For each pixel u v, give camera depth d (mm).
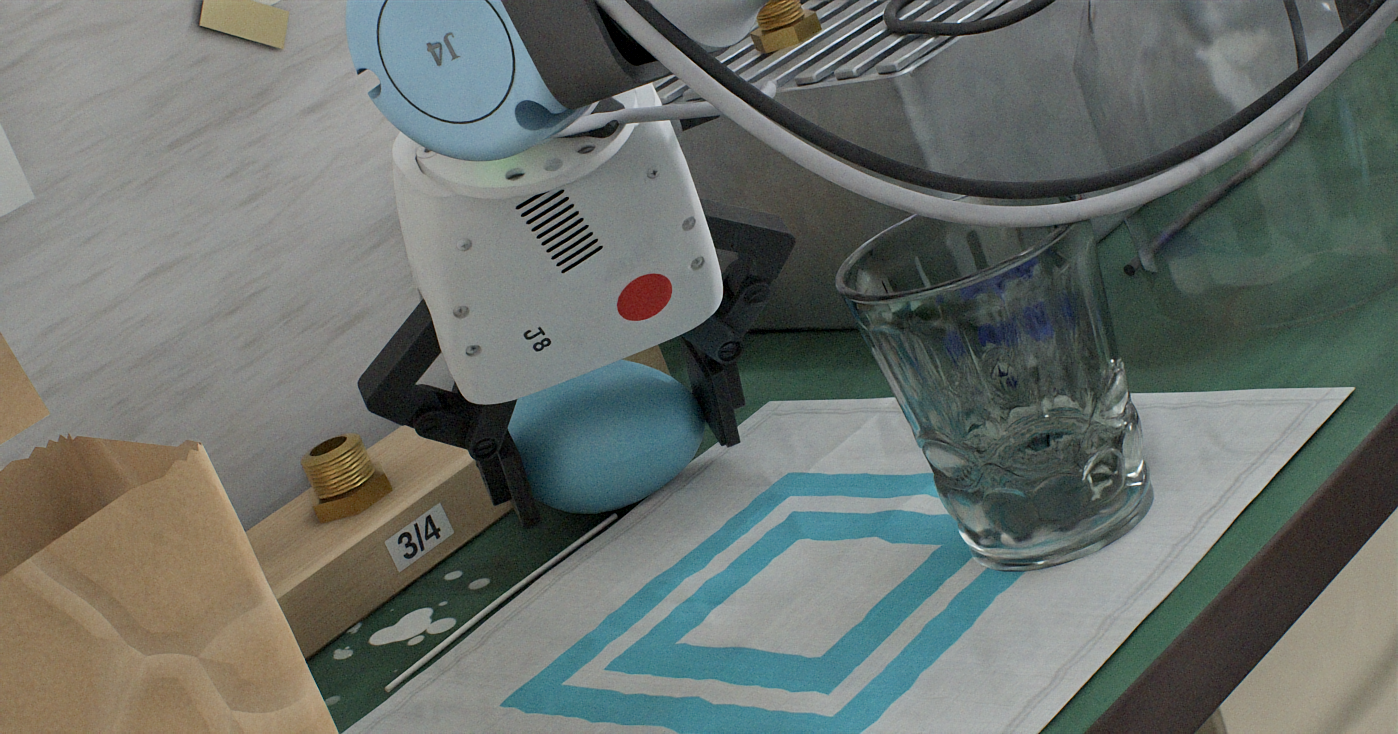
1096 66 955
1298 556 675
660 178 769
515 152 547
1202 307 850
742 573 784
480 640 816
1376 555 750
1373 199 883
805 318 987
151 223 947
